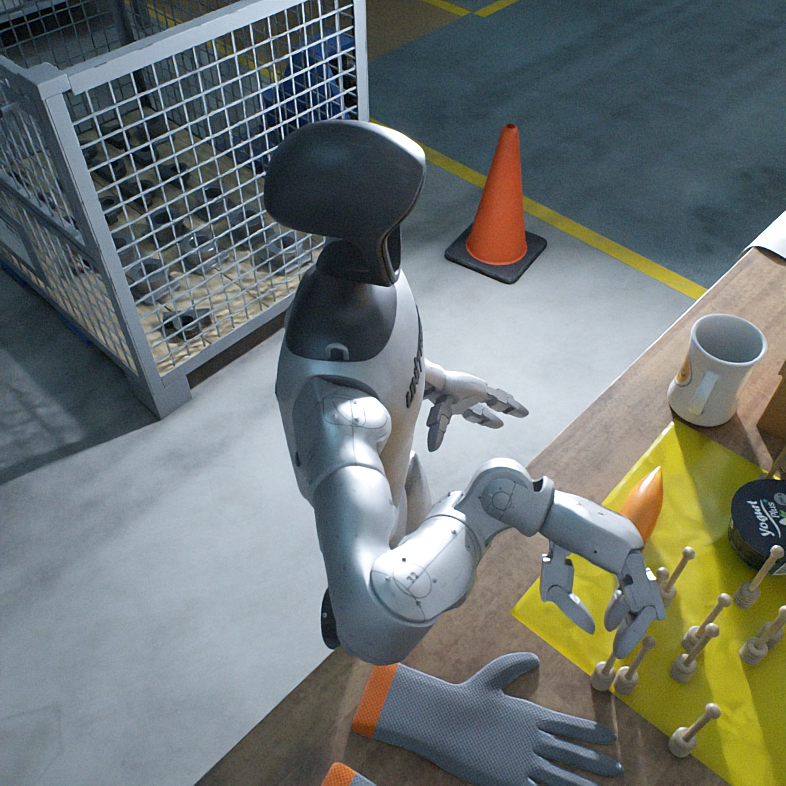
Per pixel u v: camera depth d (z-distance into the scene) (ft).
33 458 6.722
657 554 2.863
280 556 6.091
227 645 5.617
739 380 3.045
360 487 2.049
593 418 3.290
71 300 7.386
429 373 3.756
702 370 3.060
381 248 2.166
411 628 1.808
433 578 1.902
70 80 4.728
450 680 2.559
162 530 6.247
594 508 2.235
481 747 2.399
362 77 6.557
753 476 3.091
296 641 5.635
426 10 12.642
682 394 3.223
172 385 6.860
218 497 6.454
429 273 8.326
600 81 11.078
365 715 2.467
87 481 6.562
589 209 9.071
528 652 2.620
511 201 7.872
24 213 6.412
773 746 2.420
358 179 2.027
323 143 2.048
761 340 3.050
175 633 5.677
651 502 2.851
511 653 2.618
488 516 2.215
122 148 9.114
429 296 8.085
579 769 2.378
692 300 8.036
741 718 2.476
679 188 9.345
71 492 6.490
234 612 5.784
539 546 2.886
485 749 2.395
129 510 6.372
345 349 2.361
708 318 3.129
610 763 2.372
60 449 6.785
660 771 2.374
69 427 6.947
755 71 11.263
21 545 6.160
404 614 1.801
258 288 7.054
